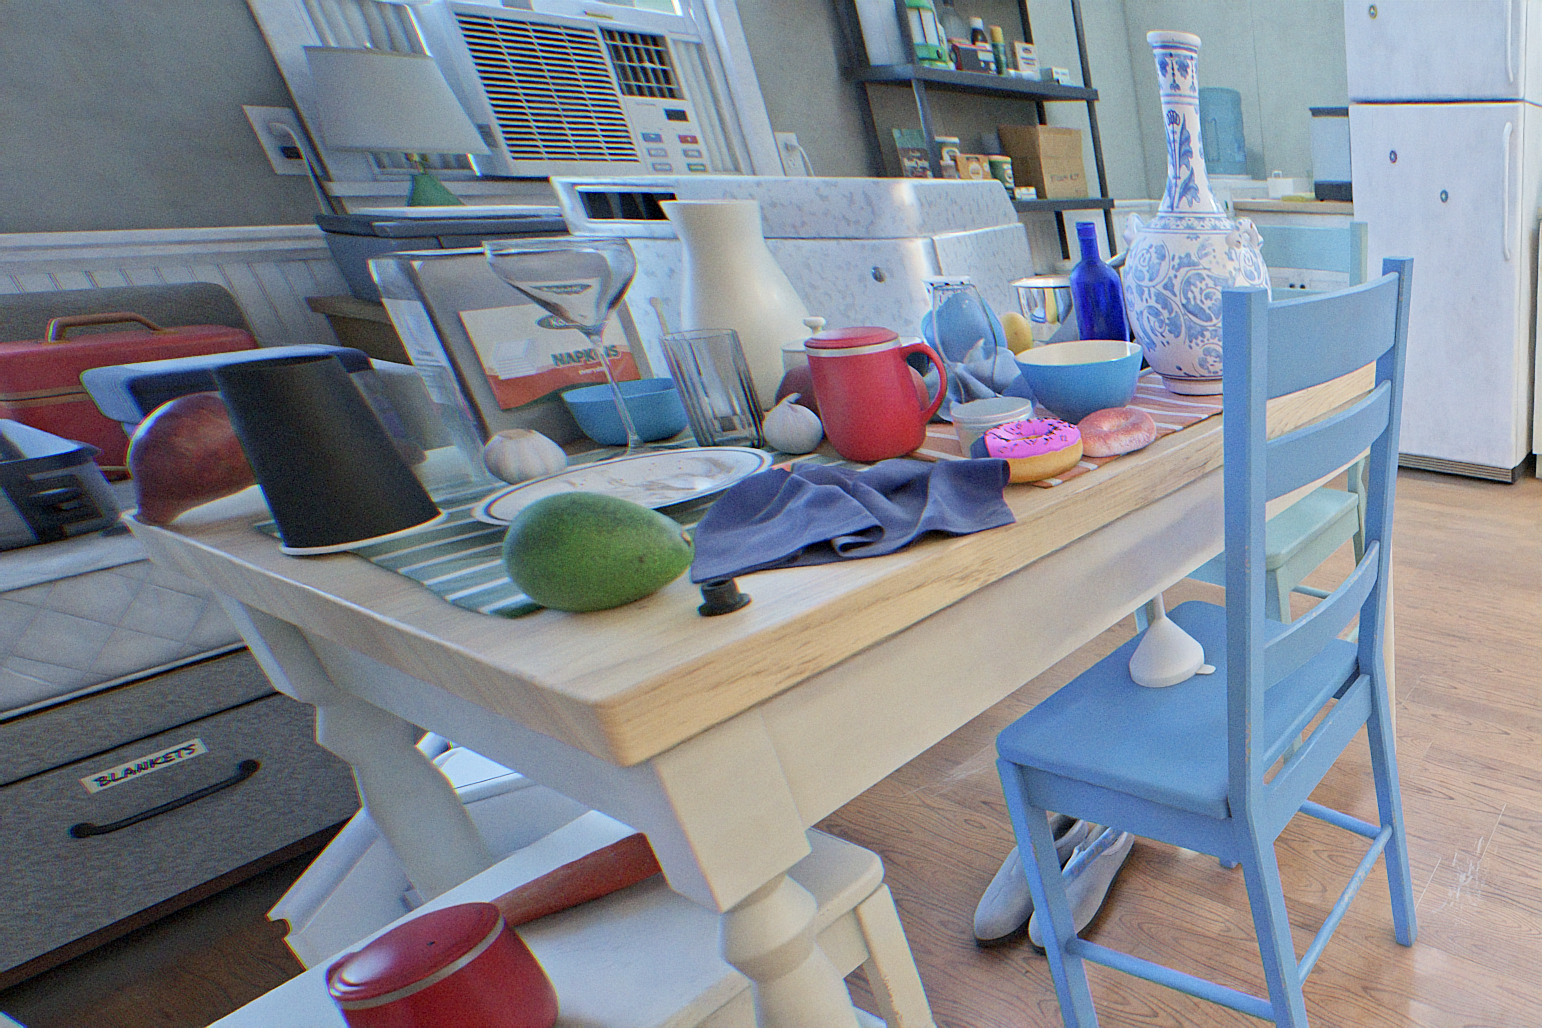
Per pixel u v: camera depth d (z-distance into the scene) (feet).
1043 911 3.616
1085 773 3.190
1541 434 11.153
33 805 3.944
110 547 4.144
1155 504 3.117
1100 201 11.804
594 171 7.308
